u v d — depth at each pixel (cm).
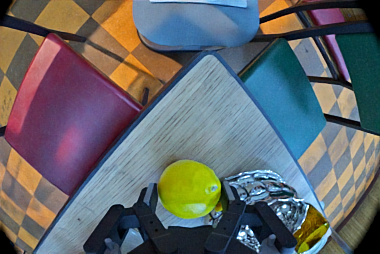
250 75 50.4
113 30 80.6
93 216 22.9
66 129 45.8
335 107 118.0
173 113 20.5
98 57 83.2
